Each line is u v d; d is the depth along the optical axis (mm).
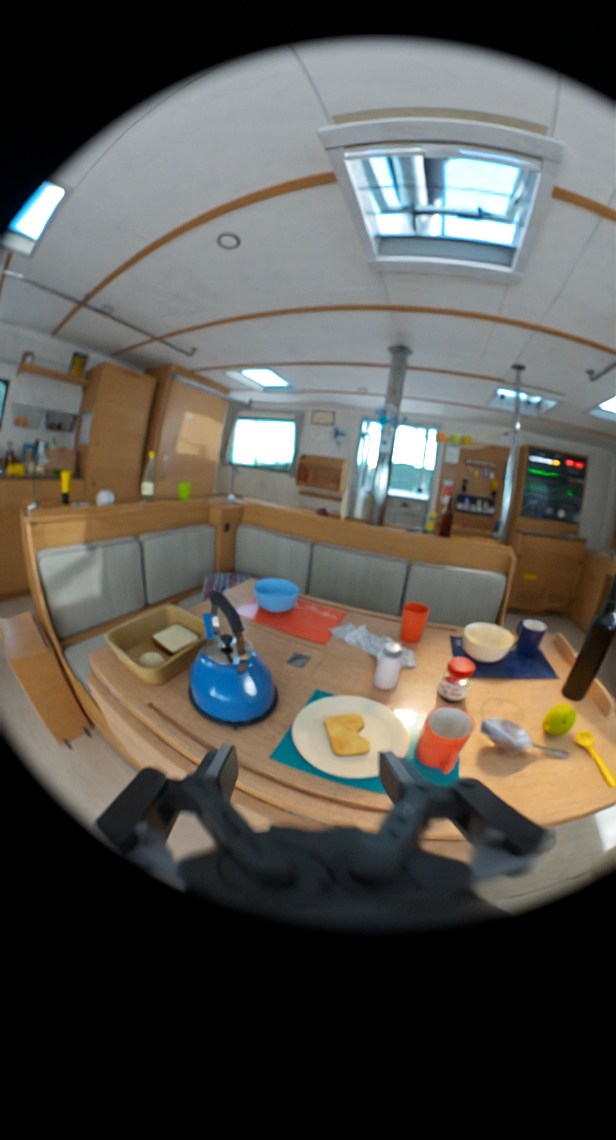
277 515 1664
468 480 3036
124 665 328
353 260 828
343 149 317
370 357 1784
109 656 323
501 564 1430
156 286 847
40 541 459
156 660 354
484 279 815
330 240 717
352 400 3008
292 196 494
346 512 3354
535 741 325
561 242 500
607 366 1102
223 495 1849
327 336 1525
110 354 1576
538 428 2730
